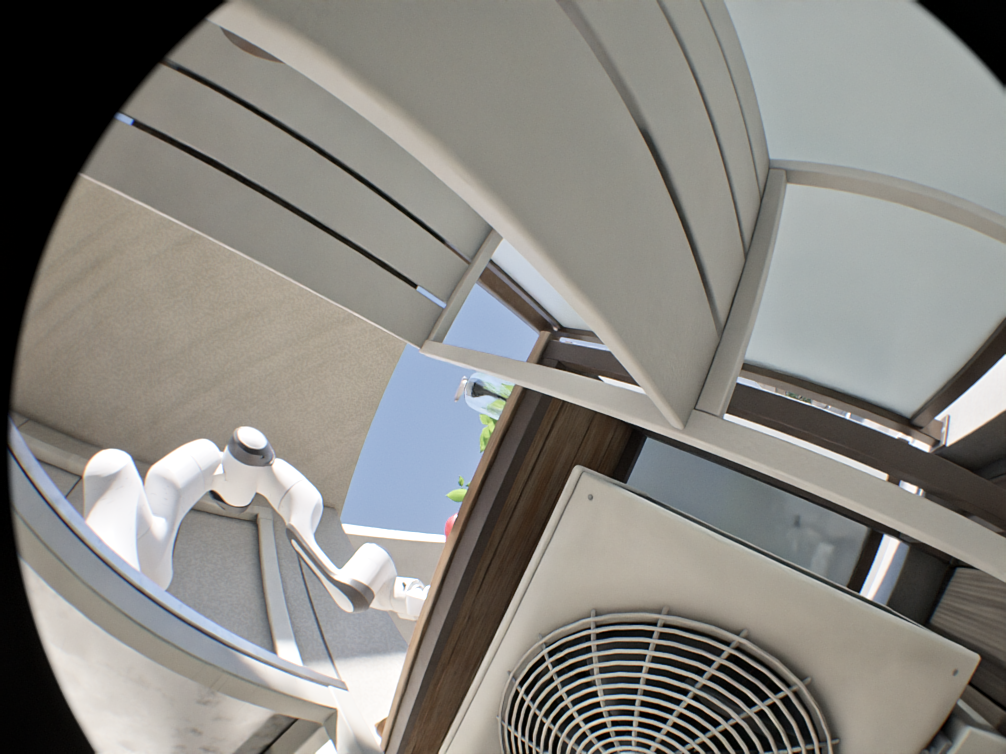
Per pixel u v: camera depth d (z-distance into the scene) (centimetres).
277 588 81.8
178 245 56.3
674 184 8.3
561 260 6.2
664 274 9.4
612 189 6.4
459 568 40.1
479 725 37.5
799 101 11.1
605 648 36.8
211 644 11.4
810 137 13.5
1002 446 19.8
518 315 84.0
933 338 21.8
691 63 6.2
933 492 16.2
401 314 30.2
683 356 12.7
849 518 42.5
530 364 22.8
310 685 19.1
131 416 59.7
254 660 14.8
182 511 29.3
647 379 11.0
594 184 5.9
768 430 58.5
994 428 19.6
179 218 8.9
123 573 6.2
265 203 14.8
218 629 13.1
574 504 39.2
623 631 36.8
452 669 49.0
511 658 38.0
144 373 62.2
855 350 34.6
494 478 40.5
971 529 6.7
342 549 140.3
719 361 15.6
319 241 20.5
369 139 18.5
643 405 17.3
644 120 6.2
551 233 5.7
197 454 35.5
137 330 52.8
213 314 86.1
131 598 6.1
